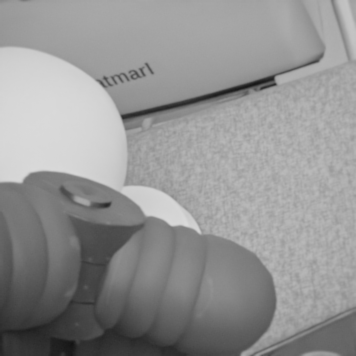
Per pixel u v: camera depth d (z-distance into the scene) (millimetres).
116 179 366
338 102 433
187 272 98
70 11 470
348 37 478
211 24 454
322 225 400
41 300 92
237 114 456
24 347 109
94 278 97
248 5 446
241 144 444
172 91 486
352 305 373
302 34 453
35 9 479
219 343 100
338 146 419
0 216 88
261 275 101
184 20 456
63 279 92
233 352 101
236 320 99
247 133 446
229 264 100
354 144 416
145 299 97
